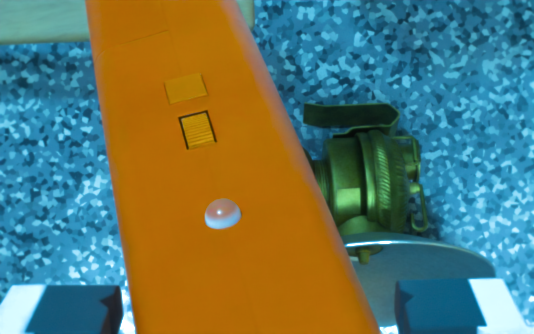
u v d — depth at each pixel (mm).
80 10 519
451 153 583
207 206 147
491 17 583
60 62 580
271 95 170
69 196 581
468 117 583
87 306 136
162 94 174
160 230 145
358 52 582
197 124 163
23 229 581
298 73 582
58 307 135
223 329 129
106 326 133
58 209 581
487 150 583
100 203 581
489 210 584
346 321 127
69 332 129
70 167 581
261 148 157
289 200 146
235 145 158
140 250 143
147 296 136
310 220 142
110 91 179
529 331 126
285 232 141
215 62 180
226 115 165
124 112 172
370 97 582
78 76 580
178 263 139
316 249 138
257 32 581
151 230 146
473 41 583
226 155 156
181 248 141
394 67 582
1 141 580
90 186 581
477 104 583
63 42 526
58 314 133
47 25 520
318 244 138
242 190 149
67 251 581
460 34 582
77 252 581
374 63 582
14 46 579
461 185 583
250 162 154
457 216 584
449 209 583
